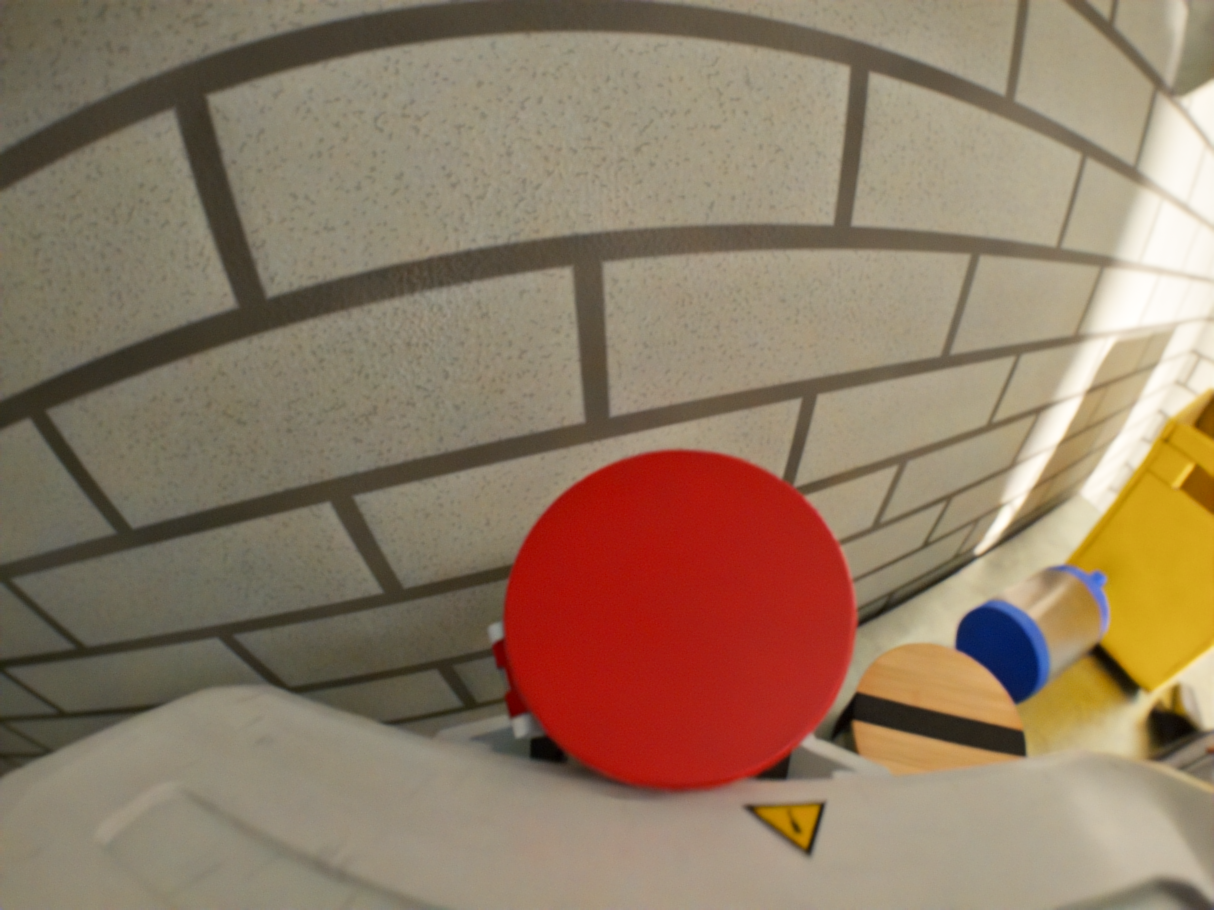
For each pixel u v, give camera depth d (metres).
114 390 0.123
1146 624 0.319
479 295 0.155
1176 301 0.366
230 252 0.116
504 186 0.135
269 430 0.158
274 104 0.095
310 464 0.173
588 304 0.170
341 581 0.216
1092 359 0.345
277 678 0.251
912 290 0.212
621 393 0.200
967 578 0.514
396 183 0.123
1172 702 0.297
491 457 0.199
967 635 0.403
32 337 0.097
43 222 0.081
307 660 0.248
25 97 0.058
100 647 0.188
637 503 0.086
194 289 0.117
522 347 0.173
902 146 0.158
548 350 0.177
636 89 0.125
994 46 0.131
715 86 0.130
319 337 0.145
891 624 0.479
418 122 0.114
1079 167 0.187
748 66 0.127
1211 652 0.320
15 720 0.198
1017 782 0.050
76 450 0.127
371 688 0.285
